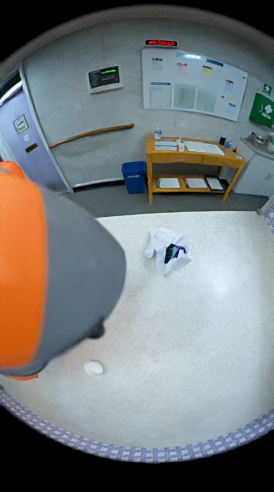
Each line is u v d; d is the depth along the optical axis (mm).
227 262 479
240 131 1146
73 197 1862
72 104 766
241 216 595
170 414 155
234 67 384
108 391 220
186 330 361
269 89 446
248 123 1010
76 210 77
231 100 791
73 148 1272
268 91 481
